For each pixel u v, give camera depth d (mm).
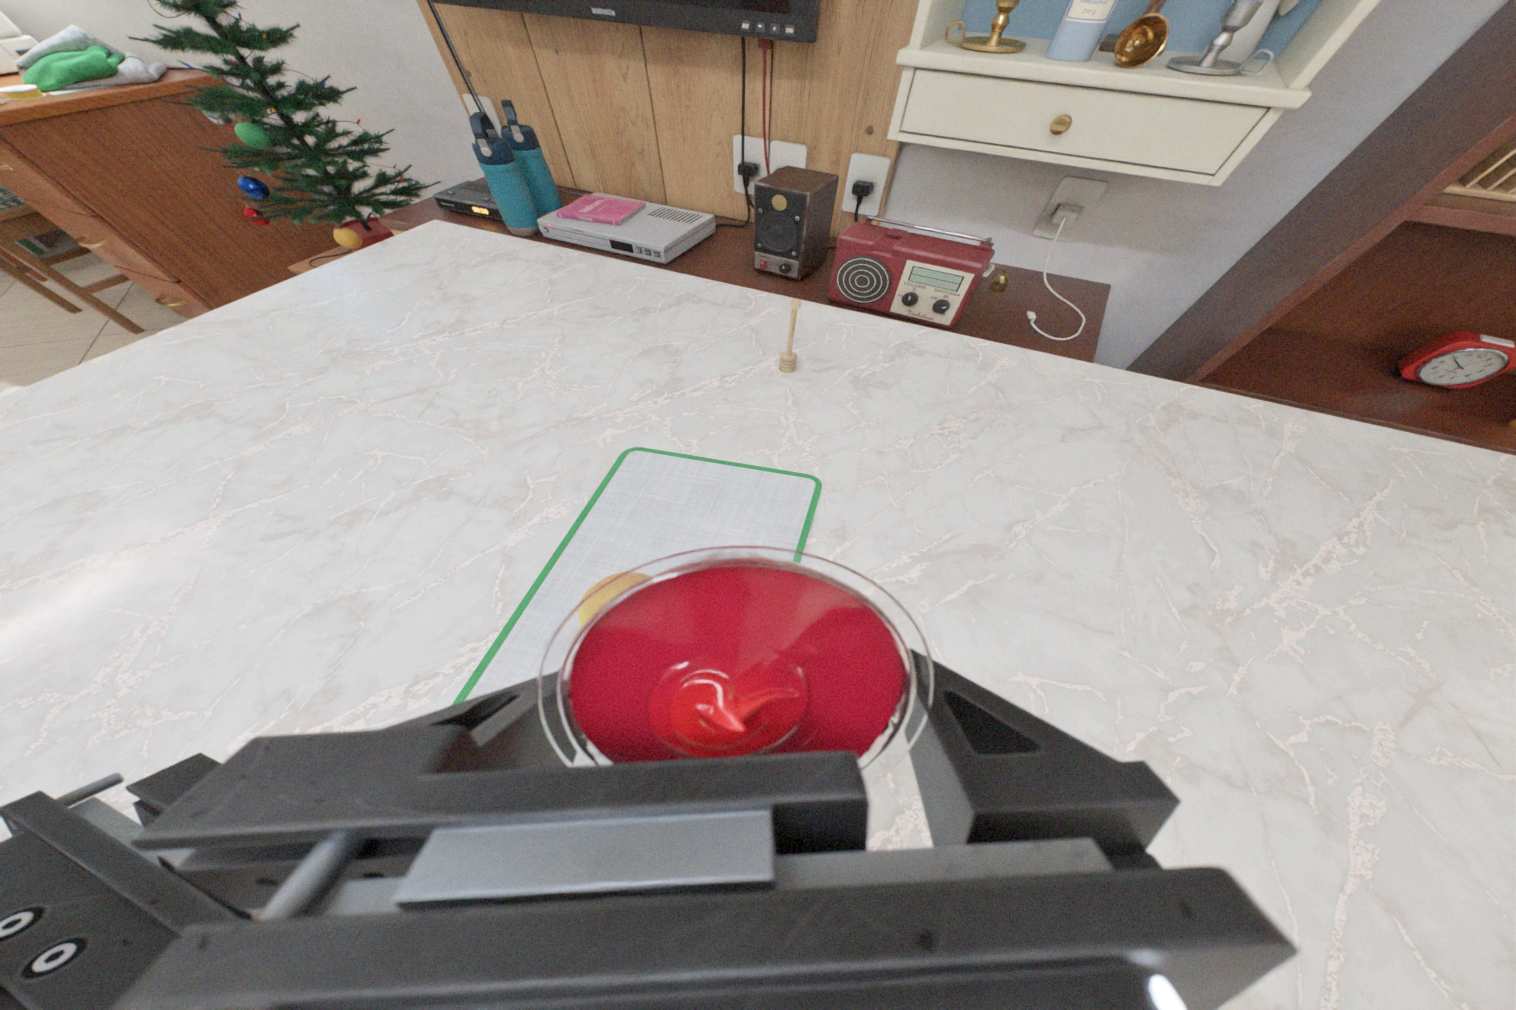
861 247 787
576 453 490
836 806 59
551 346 602
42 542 410
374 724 329
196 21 1220
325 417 513
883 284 825
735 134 964
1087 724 341
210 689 341
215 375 551
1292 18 622
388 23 1051
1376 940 274
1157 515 460
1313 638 386
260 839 59
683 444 502
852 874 56
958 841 85
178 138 1314
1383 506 474
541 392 547
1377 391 814
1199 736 338
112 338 1724
